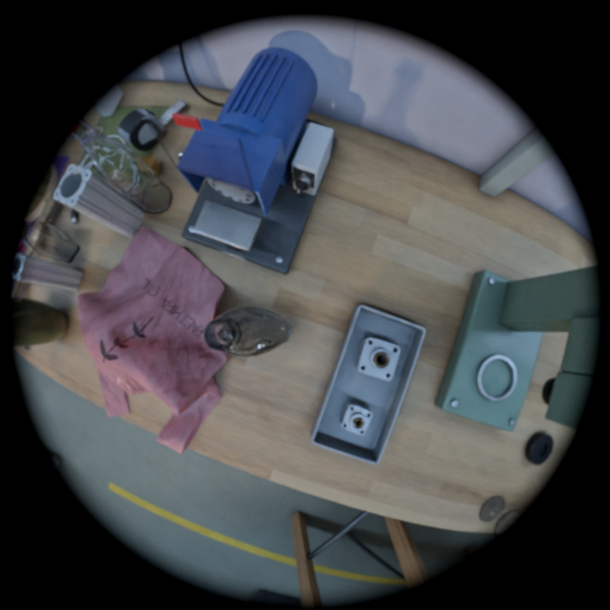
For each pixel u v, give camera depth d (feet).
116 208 1.399
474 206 1.669
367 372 1.467
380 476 1.557
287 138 1.191
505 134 1.290
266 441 1.569
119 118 1.705
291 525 4.274
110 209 1.360
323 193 1.668
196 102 1.713
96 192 1.217
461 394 1.478
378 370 1.467
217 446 1.566
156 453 4.343
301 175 1.406
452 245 1.651
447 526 1.533
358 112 1.597
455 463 1.562
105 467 4.313
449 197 1.672
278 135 1.138
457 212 1.666
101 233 1.648
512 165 1.335
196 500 4.293
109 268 1.633
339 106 1.601
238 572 4.197
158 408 1.578
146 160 1.559
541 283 1.234
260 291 1.627
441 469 1.560
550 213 1.674
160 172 1.676
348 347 1.591
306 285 1.630
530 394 1.591
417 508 1.543
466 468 1.560
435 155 1.711
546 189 1.510
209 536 4.246
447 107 1.306
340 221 1.657
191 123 0.746
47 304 1.472
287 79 1.101
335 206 1.663
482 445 1.570
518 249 1.653
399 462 1.563
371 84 1.353
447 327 1.617
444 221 1.661
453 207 1.668
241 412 1.580
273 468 1.559
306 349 1.605
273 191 1.258
